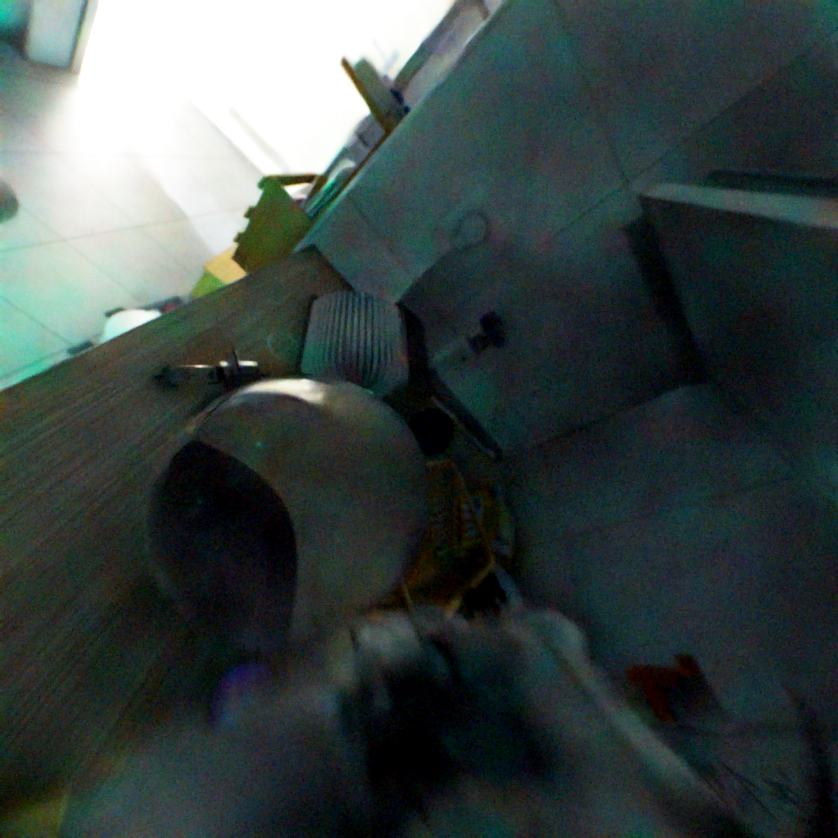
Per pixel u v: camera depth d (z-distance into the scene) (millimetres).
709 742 332
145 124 1592
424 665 81
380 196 504
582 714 50
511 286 563
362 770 60
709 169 437
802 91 384
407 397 393
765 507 431
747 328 373
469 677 79
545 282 552
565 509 622
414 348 430
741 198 292
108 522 201
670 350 599
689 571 437
